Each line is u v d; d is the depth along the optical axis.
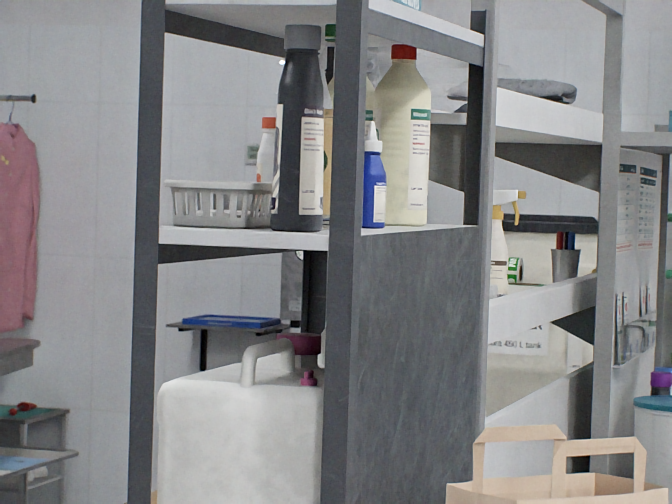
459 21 7.095
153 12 2.416
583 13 6.966
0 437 7.663
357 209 2.361
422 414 2.730
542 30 7.002
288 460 2.446
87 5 7.508
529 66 7.019
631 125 6.922
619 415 4.193
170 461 2.491
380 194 2.694
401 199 2.865
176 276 7.431
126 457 7.513
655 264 4.678
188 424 2.481
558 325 4.541
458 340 2.930
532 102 3.455
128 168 7.473
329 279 2.363
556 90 4.182
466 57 2.910
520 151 4.553
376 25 2.419
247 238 2.394
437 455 2.830
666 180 4.717
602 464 3.930
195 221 2.481
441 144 3.157
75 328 7.557
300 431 2.438
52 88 7.552
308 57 2.433
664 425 3.958
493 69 3.114
